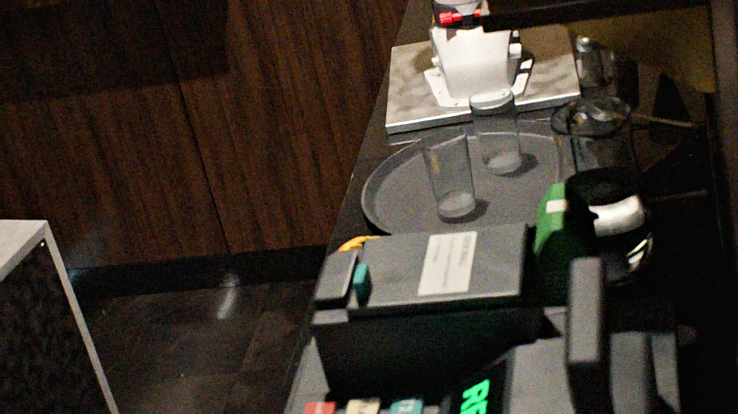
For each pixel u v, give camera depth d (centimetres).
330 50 326.2
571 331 108.2
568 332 108.4
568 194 158.8
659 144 198.9
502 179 199.0
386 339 138.2
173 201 355.5
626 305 148.2
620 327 145.0
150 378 336.7
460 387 134.0
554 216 154.7
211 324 352.2
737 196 115.6
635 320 145.6
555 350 131.5
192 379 332.5
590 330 107.7
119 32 332.8
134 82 339.3
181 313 360.0
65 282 234.8
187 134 344.5
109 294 374.3
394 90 230.5
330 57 327.1
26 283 225.1
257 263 361.0
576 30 154.4
